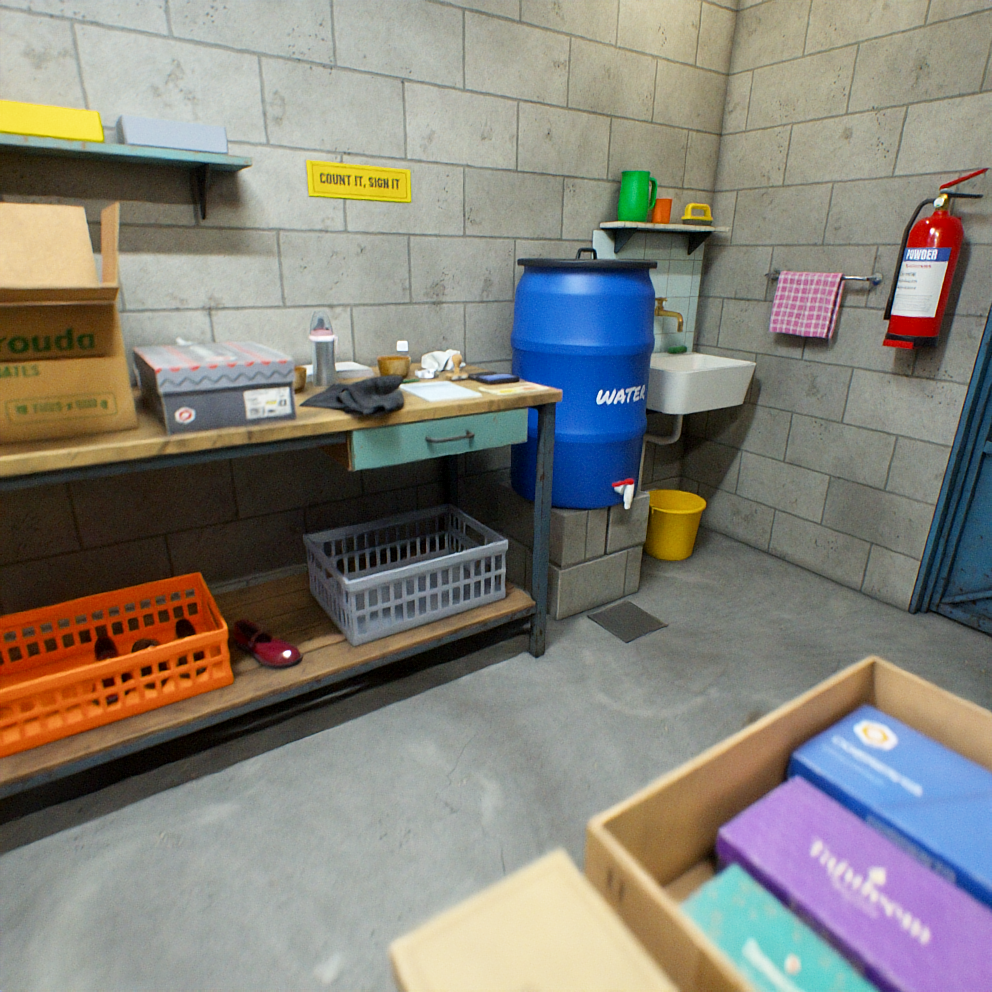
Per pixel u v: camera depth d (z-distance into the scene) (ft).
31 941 3.929
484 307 7.434
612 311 6.428
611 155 7.788
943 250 6.379
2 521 5.458
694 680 6.453
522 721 5.839
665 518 8.743
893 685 3.281
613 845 2.252
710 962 1.911
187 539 6.349
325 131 5.950
